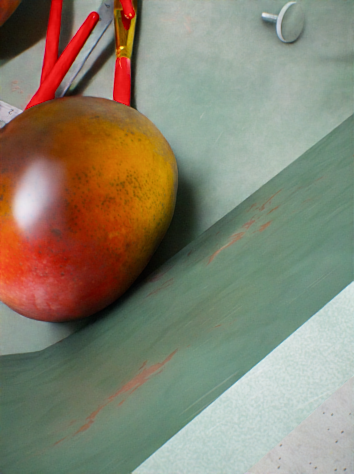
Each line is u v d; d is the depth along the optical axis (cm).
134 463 19.8
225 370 21.7
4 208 39.1
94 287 40.9
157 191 42.4
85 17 57.3
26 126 41.0
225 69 55.3
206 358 23.9
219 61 55.6
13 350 46.2
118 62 54.0
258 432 19.5
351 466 73.7
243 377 20.3
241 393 20.0
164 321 32.8
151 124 44.5
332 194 33.2
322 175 38.8
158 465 19.4
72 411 28.7
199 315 29.5
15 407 34.1
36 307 40.8
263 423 19.6
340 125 50.8
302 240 29.3
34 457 25.3
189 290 35.1
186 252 45.9
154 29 56.8
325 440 74.7
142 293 43.2
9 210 39.0
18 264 39.2
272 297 25.1
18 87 55.1
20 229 38.8
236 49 56.0
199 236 48.2
